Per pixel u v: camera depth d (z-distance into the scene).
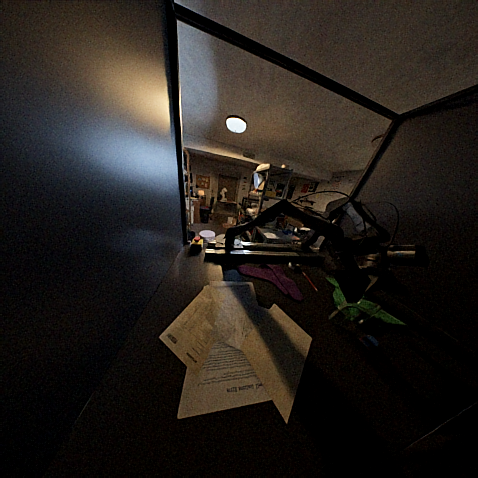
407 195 0.545
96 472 0.147
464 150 0.419
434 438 0.196
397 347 0.354
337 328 0.382
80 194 0.163
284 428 0.200
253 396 0.227
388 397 0.253
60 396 0.155
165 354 0.262
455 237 0.424
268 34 0.571
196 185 3.917
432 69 0.589
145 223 0.320
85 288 0.179
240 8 0.501
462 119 0.426
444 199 0.452
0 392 0.108
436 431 0.214
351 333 0.374
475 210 0.393
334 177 2.838
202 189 4.411
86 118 0.162
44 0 0.115
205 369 0.250
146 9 0.252
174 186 0.502
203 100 1.125
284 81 0.799
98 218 0.191
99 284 0.201
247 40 0.388
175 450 0.169
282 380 0.253
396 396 0.256
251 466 0.167
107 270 0.215
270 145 1.928
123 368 0.232
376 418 0.224
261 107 1.089
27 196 0.117
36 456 0.134
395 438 0.206
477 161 0.395
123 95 0.217
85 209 0.171
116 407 0.192
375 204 0.658
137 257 0.297
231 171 4.337
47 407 0.142
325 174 2.833
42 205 0.128
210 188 4.434
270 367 0.269
